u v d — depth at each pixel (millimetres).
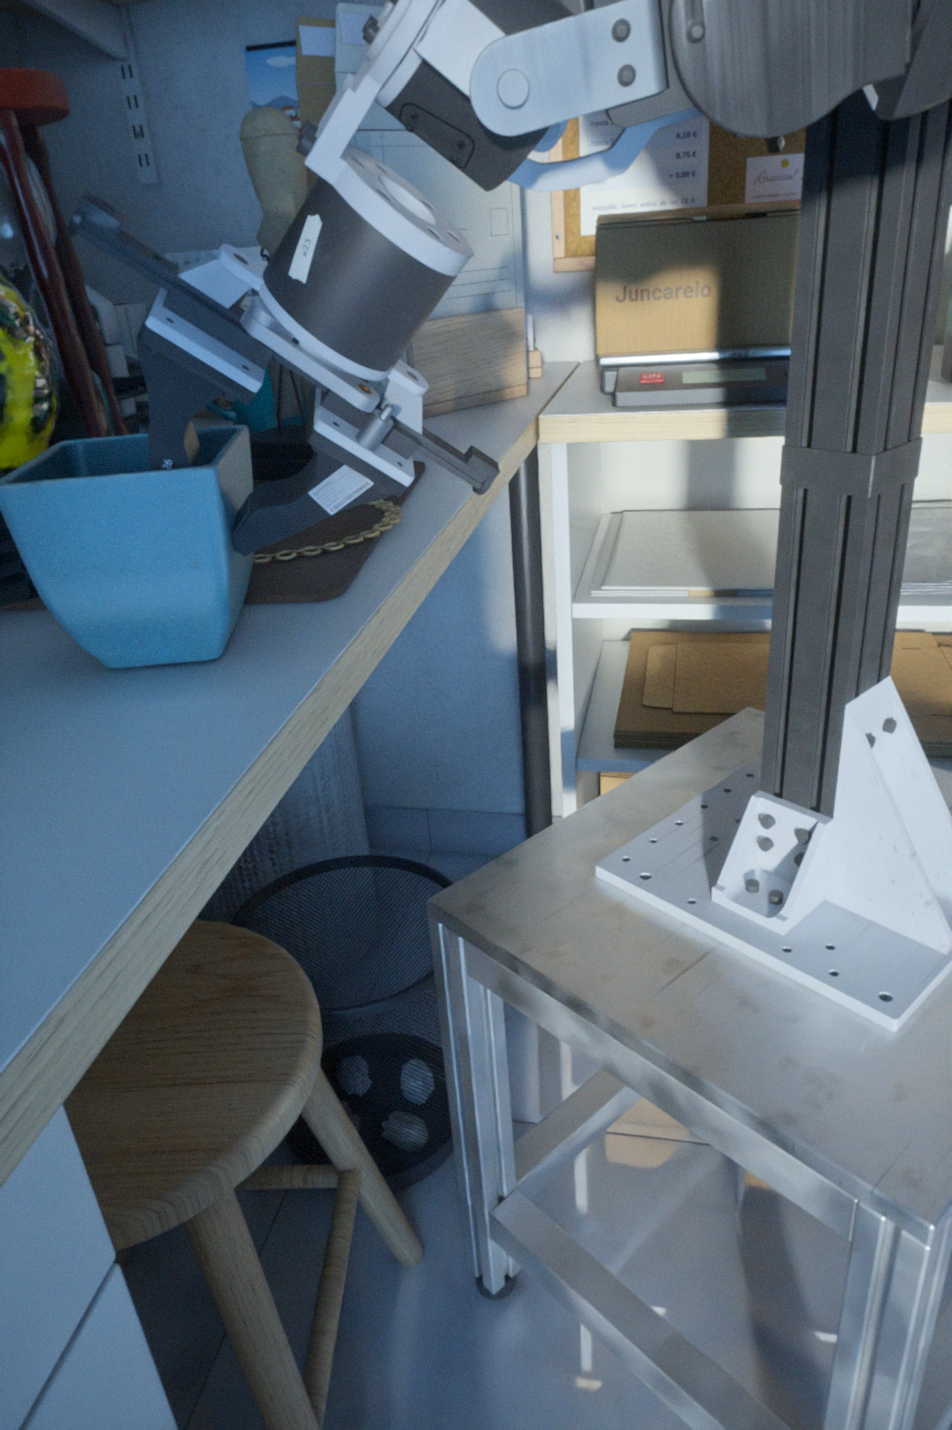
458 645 1494
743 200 1148
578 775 1143
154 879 289
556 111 286
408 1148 1119
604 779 1191
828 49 286
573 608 1028
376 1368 915
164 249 1318
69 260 622
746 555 1103
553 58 278
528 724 1416
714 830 816
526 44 275
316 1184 916
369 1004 934
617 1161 1098
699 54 282
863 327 570
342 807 1329
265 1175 920
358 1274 999
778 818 722
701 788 896
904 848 661
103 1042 264
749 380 907
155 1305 984
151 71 1224
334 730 1285
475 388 986
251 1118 622
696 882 755
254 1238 1043
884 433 584
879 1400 580
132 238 339
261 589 507
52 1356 295
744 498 1282
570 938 722
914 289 559
